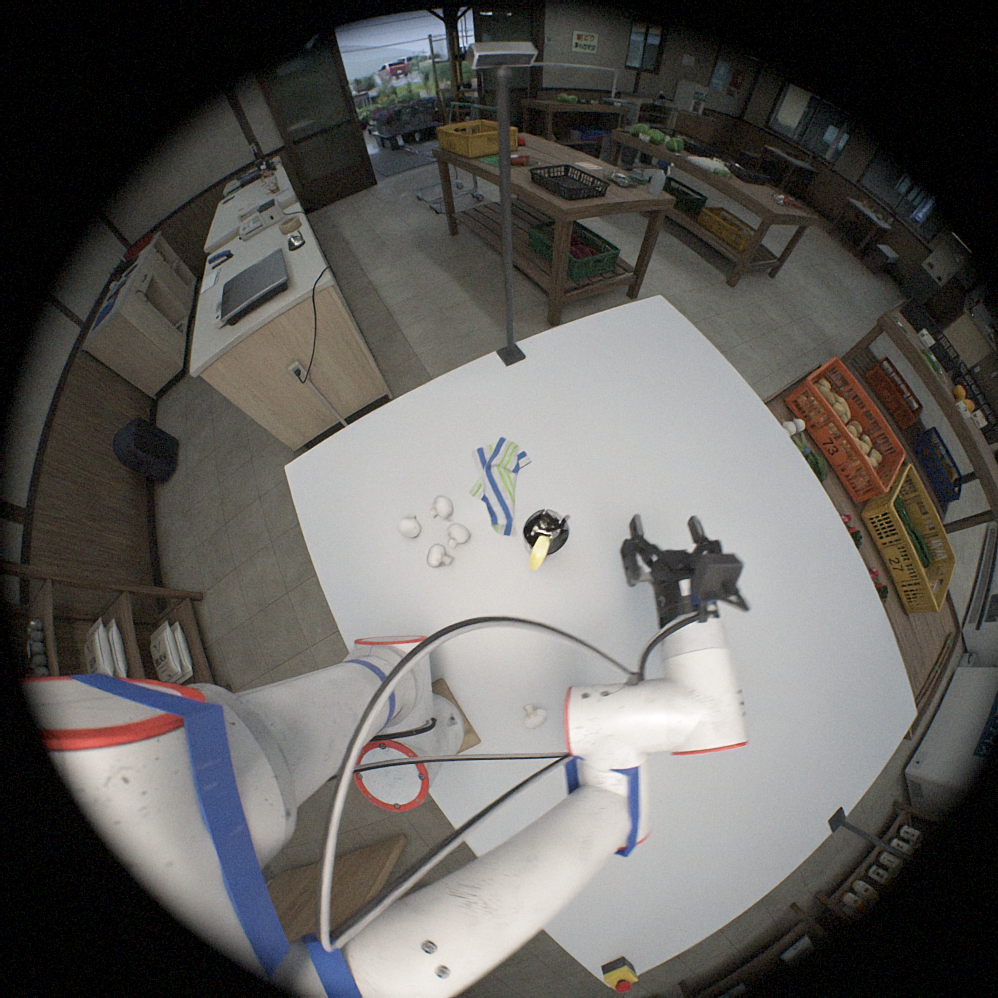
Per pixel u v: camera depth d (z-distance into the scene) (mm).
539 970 774
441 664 602
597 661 604
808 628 608
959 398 870
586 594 640
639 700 278
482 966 89
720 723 234
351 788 1101
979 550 1369
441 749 437
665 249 2095
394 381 1661
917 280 2165
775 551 661
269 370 1007
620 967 341
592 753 273
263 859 78
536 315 1799
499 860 165
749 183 1482
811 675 575
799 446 913
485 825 506
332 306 958
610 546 667
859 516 873
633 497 696
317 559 656
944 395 911
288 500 1473
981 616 1036
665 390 778
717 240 1894
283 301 831
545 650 611
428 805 1096
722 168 1422
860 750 501
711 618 302
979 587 1206
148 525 1365
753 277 2065
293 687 193
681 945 370
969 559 1350
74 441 864
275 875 892
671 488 702
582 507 689
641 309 867
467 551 664
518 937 112
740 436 745
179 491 1496
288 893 695
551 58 1682
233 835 67
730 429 750
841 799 464
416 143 3202
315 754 158
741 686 579
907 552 704
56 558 645
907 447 1385
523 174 1166
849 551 658
